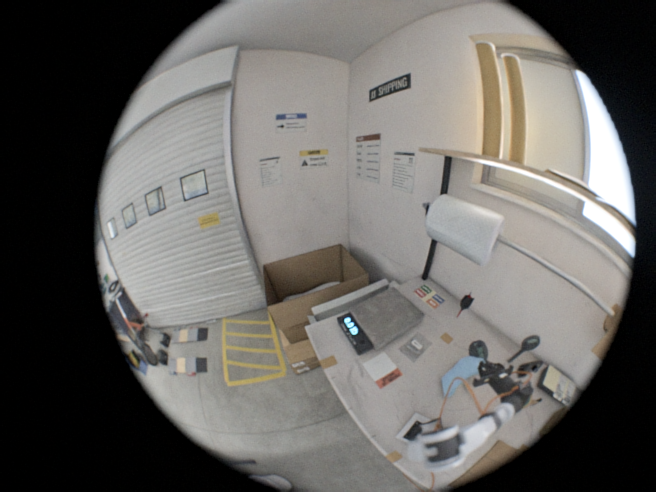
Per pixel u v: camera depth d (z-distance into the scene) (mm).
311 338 656
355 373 516
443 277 960
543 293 404
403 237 1227
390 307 780
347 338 663
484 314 710
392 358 580
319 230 1852
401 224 1214
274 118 1119
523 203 454
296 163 1423
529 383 125
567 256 300
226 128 861
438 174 835
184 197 860
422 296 912
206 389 517
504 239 466
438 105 674
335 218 1904
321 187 1664
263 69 800
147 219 587
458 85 522
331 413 758
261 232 1487
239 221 1249
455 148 694
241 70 683
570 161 268
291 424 585
